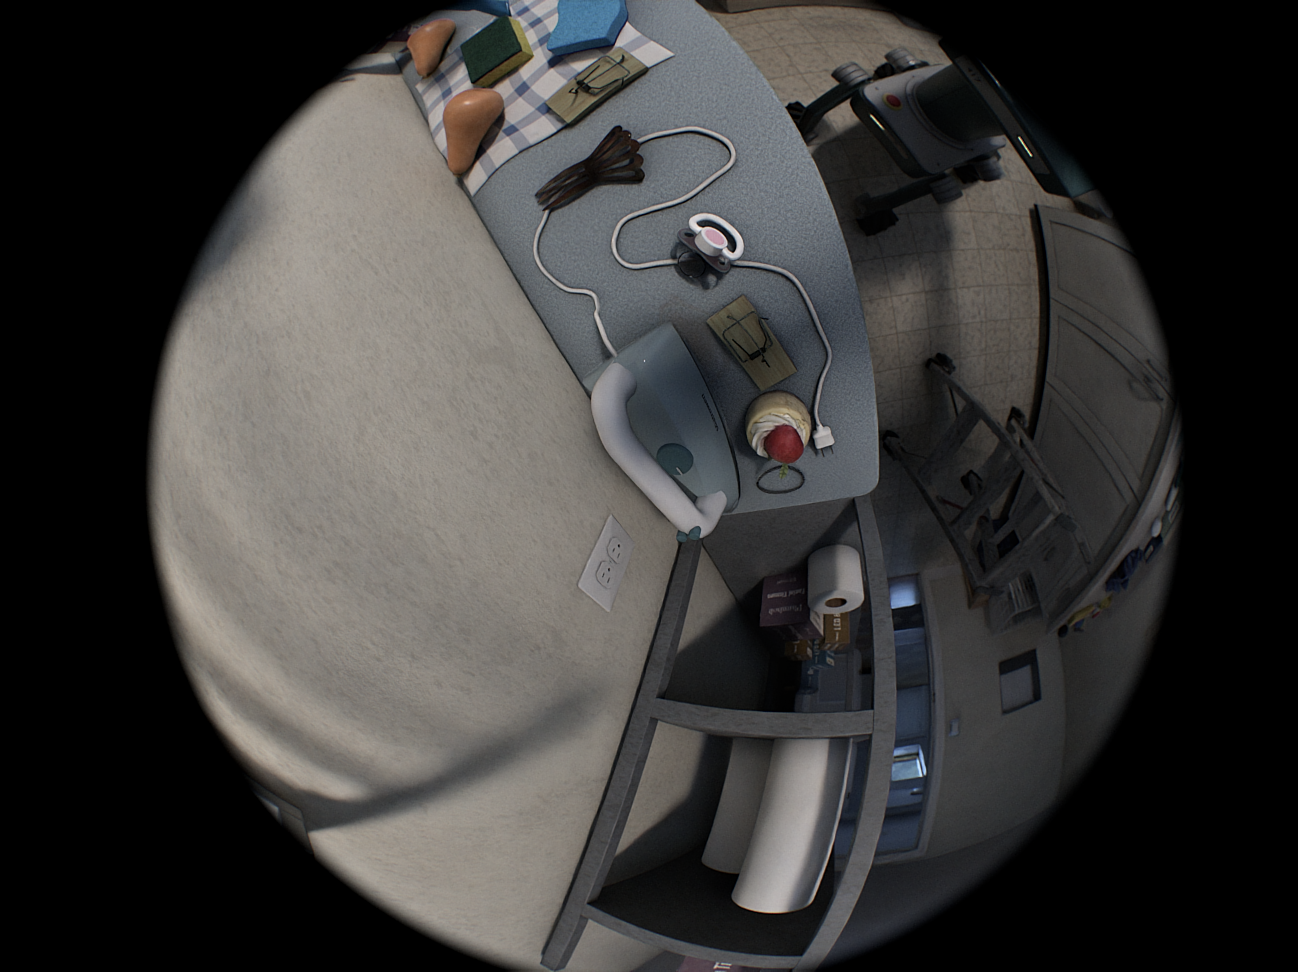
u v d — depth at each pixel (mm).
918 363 969
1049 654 704
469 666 209
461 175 205
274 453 96
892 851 487
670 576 545
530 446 325
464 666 205
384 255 166
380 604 158
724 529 602
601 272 295
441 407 234
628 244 268
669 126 170
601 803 269
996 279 584
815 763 253
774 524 557
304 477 119
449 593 214
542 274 306
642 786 345
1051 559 670
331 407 141
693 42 86
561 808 219
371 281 160
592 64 107
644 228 253
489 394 284
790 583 627
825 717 258
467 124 132
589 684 327
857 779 3024
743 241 242
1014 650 947
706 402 344
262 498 85
